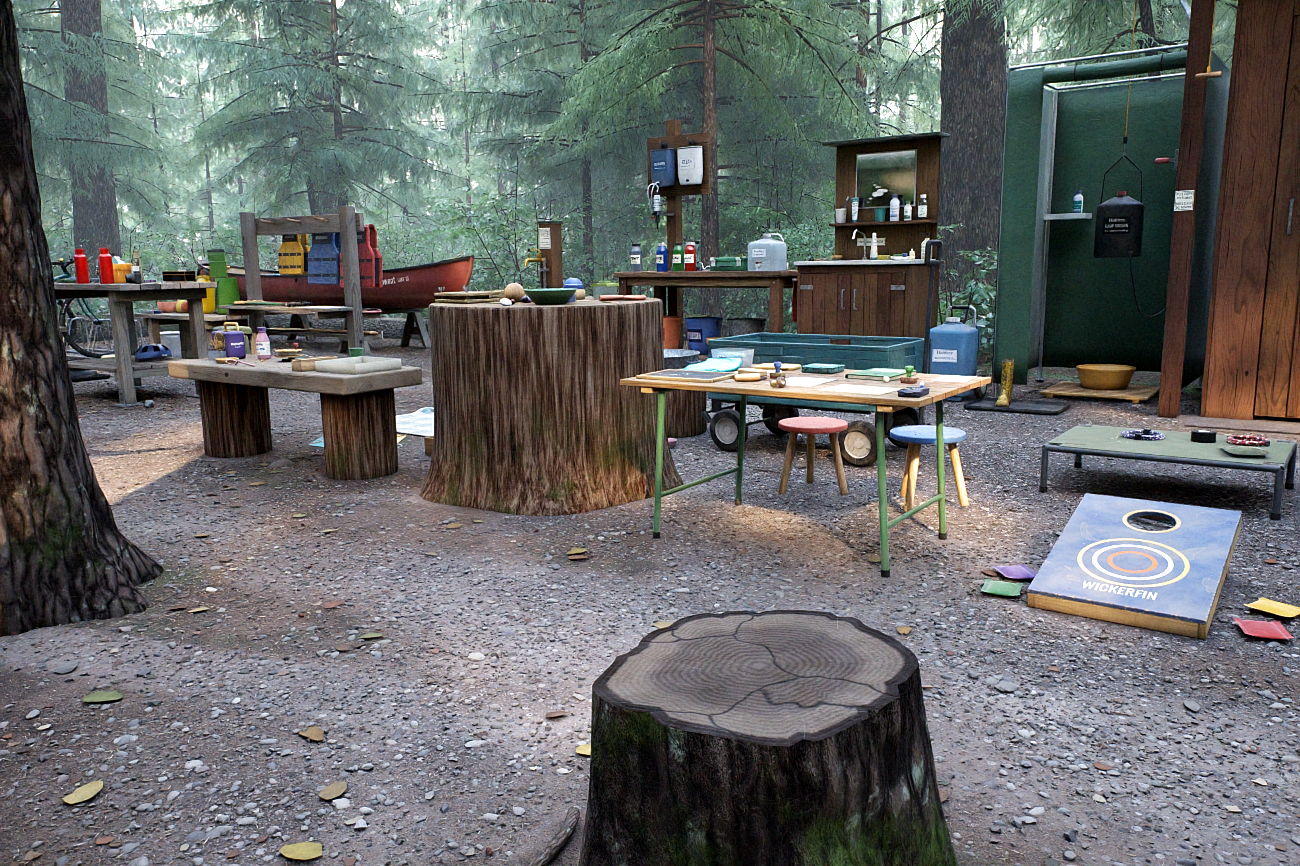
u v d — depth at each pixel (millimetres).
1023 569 2846
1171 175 6404
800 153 12741
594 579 2883
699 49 12127
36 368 2562
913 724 1117
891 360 4232
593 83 10802
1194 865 1522
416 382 4333
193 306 6865
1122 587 2525
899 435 3506
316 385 4124
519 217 20108
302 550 3228
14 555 2548
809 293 6539
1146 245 6541
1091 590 2533
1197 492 3800
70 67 16815
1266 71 5007
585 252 14952
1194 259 5793
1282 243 5071
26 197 2551
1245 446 3490
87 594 2633
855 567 2942
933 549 3123
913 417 4667
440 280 9526
